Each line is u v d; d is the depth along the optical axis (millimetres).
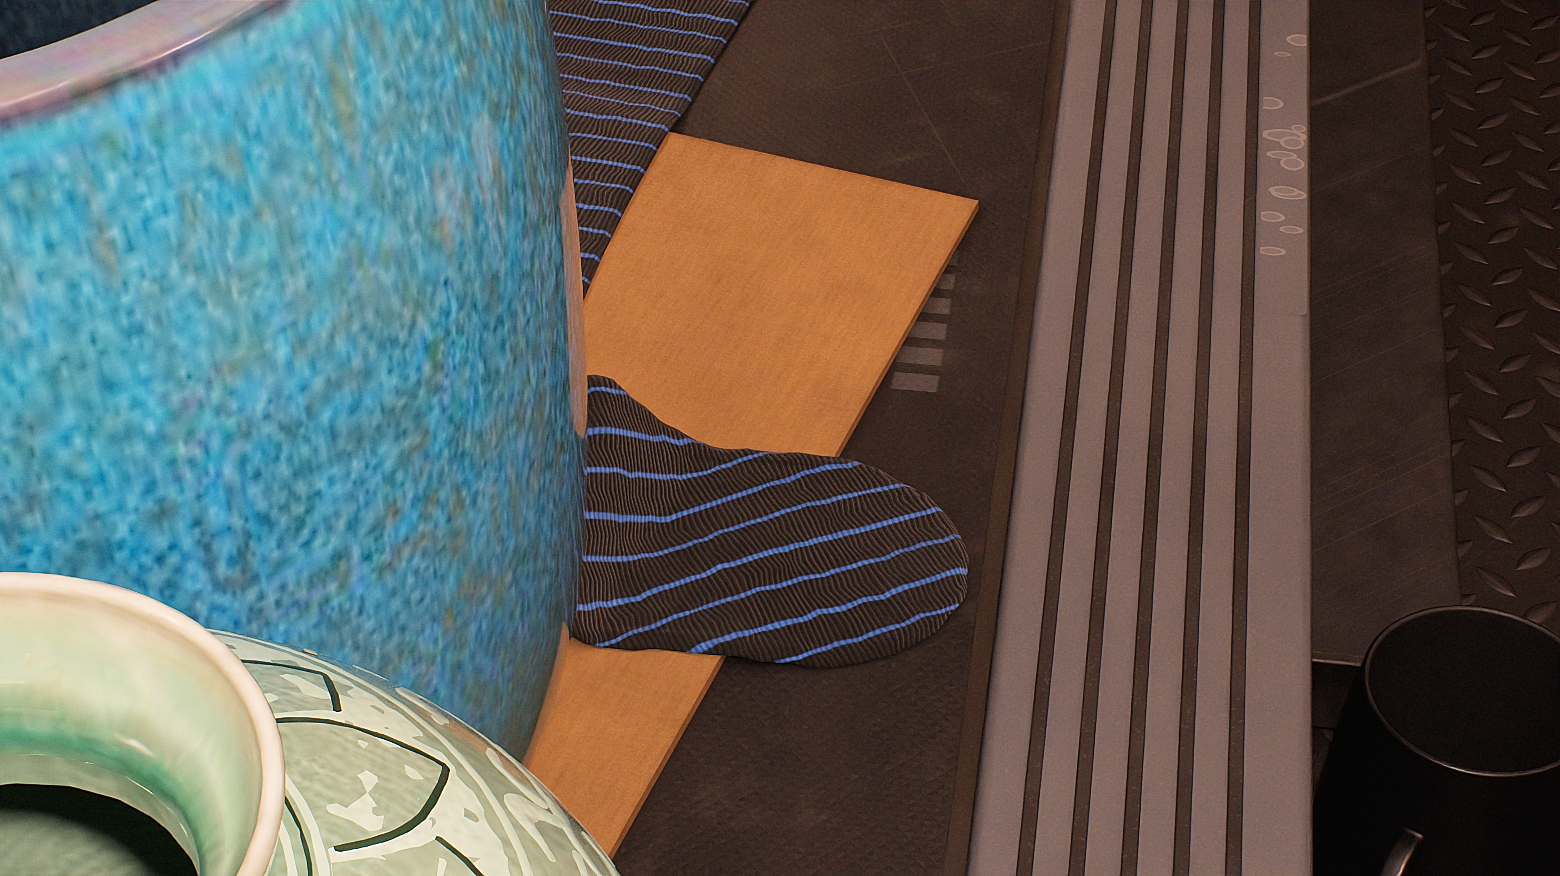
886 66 1033
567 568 642
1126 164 976
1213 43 1034
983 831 740
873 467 852
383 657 565
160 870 517
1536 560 1028
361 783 404
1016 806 746
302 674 429
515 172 557
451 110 526
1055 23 1061
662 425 847
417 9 510
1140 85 1012
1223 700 776
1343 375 1041
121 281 474
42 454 483
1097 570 814
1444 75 1279
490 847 405
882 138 997
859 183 969
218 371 495
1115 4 1055
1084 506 838
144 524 501
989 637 806
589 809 746
